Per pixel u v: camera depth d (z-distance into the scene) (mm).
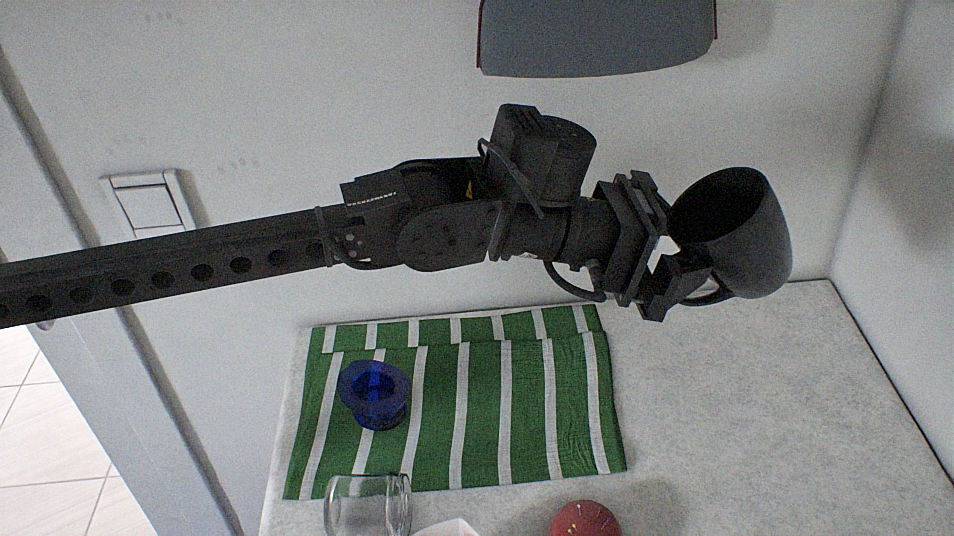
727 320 947
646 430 836
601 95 819
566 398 874
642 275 640
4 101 779
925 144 761
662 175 888
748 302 967
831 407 840
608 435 830
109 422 1179
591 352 920
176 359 1042
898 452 793
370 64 784
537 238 618
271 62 777
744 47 792
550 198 596
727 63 802
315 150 845
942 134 732
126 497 1903
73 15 738
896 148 812
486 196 581
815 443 808
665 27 723
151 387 1057
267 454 1184
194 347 1029
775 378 875
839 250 960
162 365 1048
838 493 764
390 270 960
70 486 1941
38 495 1929
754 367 890
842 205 929
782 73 813
